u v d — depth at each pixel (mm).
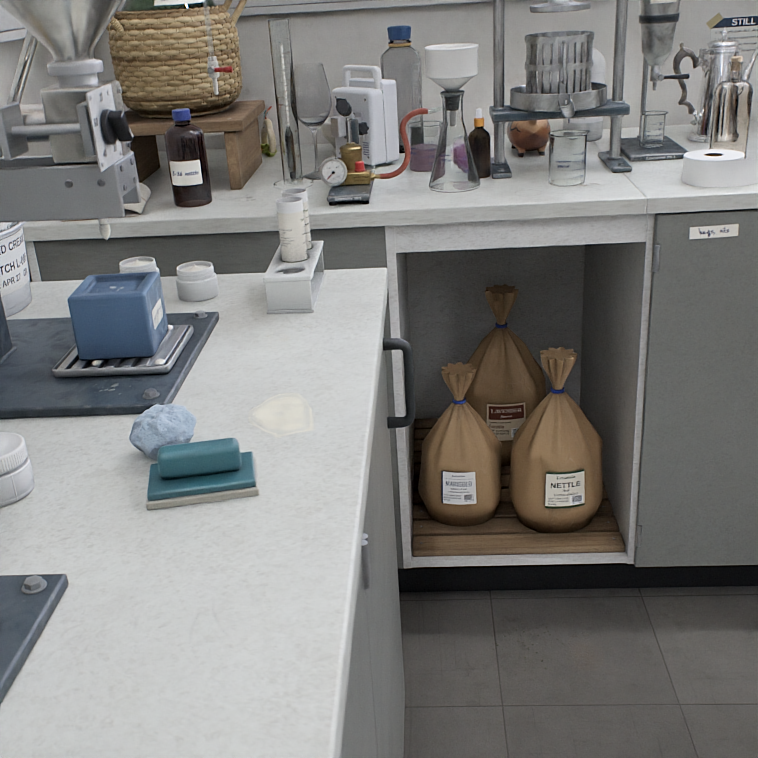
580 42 1819
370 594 988
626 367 1970
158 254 1801
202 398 1002
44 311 1296
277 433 916
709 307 1776
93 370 1037
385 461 1350
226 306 1273
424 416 2671
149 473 828
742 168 1712
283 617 656
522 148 2085
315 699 581
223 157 2295
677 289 1765
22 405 982
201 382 1041
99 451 903
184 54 1862
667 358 1821
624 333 1979
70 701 593
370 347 1107
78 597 691
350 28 2301
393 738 1309
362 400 974
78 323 1038
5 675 601
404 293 2222
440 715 1799
